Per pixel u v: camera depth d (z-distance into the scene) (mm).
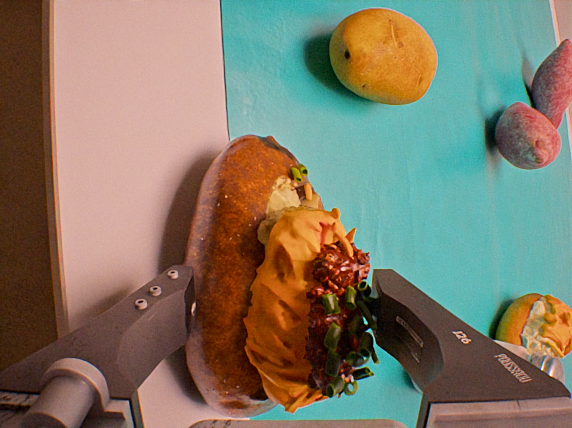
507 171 489
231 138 233
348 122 299
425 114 370
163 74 208
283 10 264
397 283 165
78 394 91
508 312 428
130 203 194
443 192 383
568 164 679
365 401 294
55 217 174
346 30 253
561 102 534
